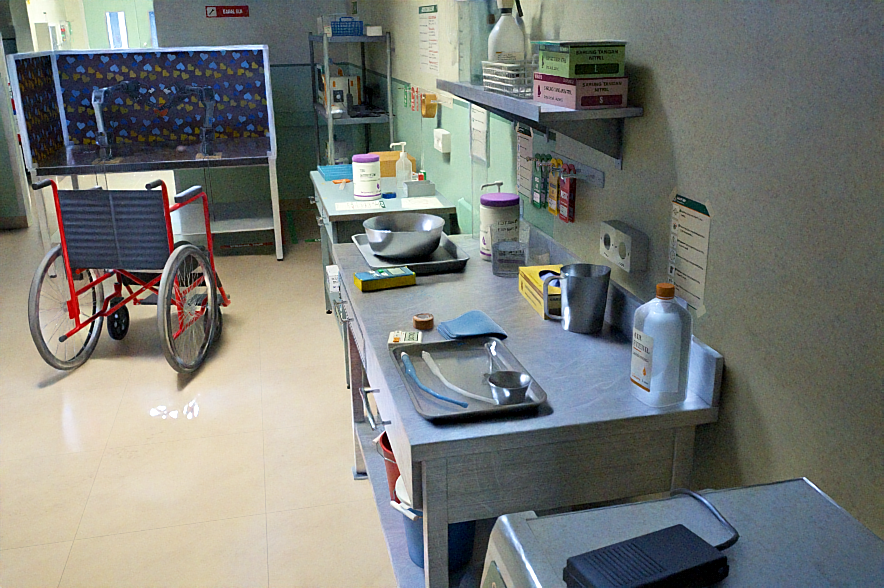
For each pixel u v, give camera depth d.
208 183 6.943
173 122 6.187
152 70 6.046
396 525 2.247
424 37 3.817
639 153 1.770
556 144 2.258
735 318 1.458
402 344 1.795
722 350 1.510
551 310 1.965
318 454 3.067
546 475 1.512
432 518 1.479
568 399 1.552
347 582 2.359
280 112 6.887
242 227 5.580
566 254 2.173
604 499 1.558
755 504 0.943
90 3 9.797
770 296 1.350
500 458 1.478
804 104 1.225
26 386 3.708
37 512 2.734
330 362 3.903
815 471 1.275
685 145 1.576
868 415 1.149
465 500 1.489
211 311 4.028
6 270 5.522
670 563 0.790
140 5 9.922
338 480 2.889
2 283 5.238
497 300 2.113
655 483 1.573
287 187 7.101
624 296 1.839
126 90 5.366
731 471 1.516
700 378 1.539
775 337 1.347
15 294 5.013
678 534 0.839
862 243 1.131
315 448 3.111
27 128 5.155
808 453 1.288
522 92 1.956
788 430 1.334
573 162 2.131
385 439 2.342
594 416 1.484
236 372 3.812
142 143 6.081
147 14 9.966
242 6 6.577
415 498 1.509
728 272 1.468
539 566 0.846
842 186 1.160
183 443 3.169
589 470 1.530
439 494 1.467
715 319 1.525
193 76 6.117
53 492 2.851
